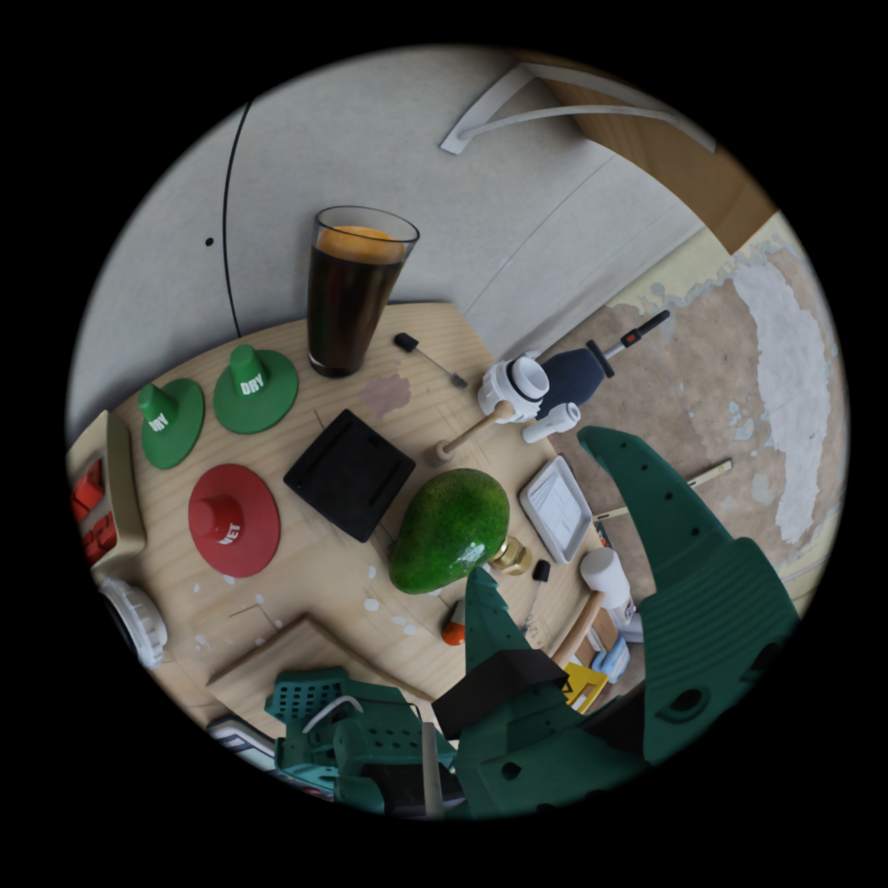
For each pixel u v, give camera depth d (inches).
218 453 4.49
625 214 9.33
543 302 22.20
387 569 6.14
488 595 2.46
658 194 6.03
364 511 5.58
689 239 14.82
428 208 6.28
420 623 5.76
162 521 2.33
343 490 5.50
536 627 7.55
